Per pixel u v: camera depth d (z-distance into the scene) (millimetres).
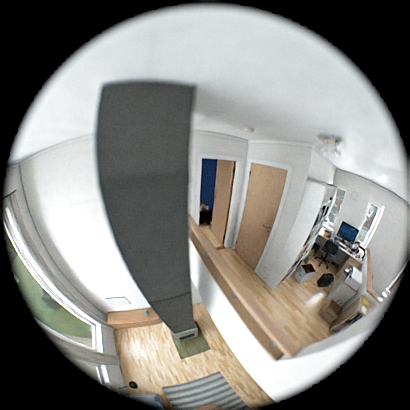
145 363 1345
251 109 675
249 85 381
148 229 648
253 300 788
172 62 235
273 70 226
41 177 654
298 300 1518
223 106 700
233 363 1670
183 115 485
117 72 202
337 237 1997
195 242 1773
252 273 2256
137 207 573
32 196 589
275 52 132
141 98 363
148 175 533
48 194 815
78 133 734
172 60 223
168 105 433
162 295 947
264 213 1990
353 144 471
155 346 2006
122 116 365
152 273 787
